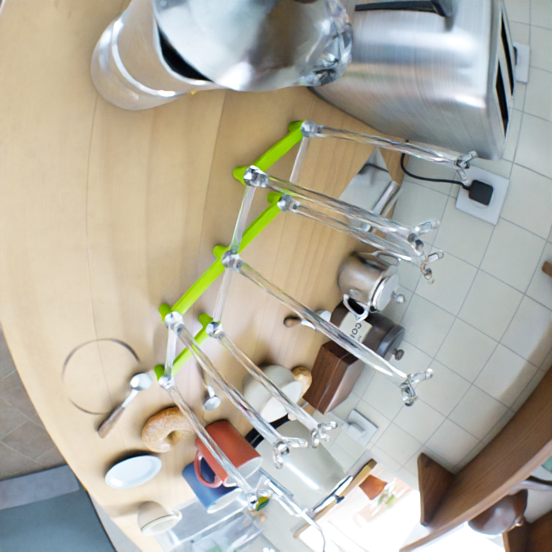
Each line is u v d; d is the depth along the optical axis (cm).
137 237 22.5
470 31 11.3
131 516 41.1
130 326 25.7
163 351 30.0
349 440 68.4
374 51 17.0
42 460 109.7
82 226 18.6
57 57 11.0
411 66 15.8
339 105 27.7
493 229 38.7
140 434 33.0
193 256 27.5
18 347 17.6
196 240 26.9
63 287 19.3
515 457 25.1
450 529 28.1
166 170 21.5
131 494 37.7
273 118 25.8
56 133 14.0
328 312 48.7
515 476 21.8
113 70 10.9
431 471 47.1
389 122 28.5
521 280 35.9
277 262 36.4
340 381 54.3
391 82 18.2
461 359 45.5
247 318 37.4
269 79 8.3
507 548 25.6
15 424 92.0
